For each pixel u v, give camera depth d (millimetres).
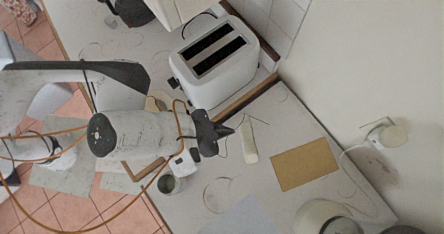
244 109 736
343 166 666
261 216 644
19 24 2021
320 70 554
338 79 515
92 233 1472
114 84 374
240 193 665
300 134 708
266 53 693
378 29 342
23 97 322
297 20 498
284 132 711
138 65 404
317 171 670
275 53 671
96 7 873
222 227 640
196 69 590
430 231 525
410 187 507
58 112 1731
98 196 1542
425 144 393
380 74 397
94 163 897
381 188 633
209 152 485
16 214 1513
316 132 708
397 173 524
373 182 655
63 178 883
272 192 663
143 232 1470
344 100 544
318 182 666
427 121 361
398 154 481
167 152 394
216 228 639
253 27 710
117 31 833
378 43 359
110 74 371
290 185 659
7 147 581
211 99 644
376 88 427
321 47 496
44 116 1670
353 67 448
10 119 315
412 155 442
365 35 373
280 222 639
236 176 679
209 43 631
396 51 338
